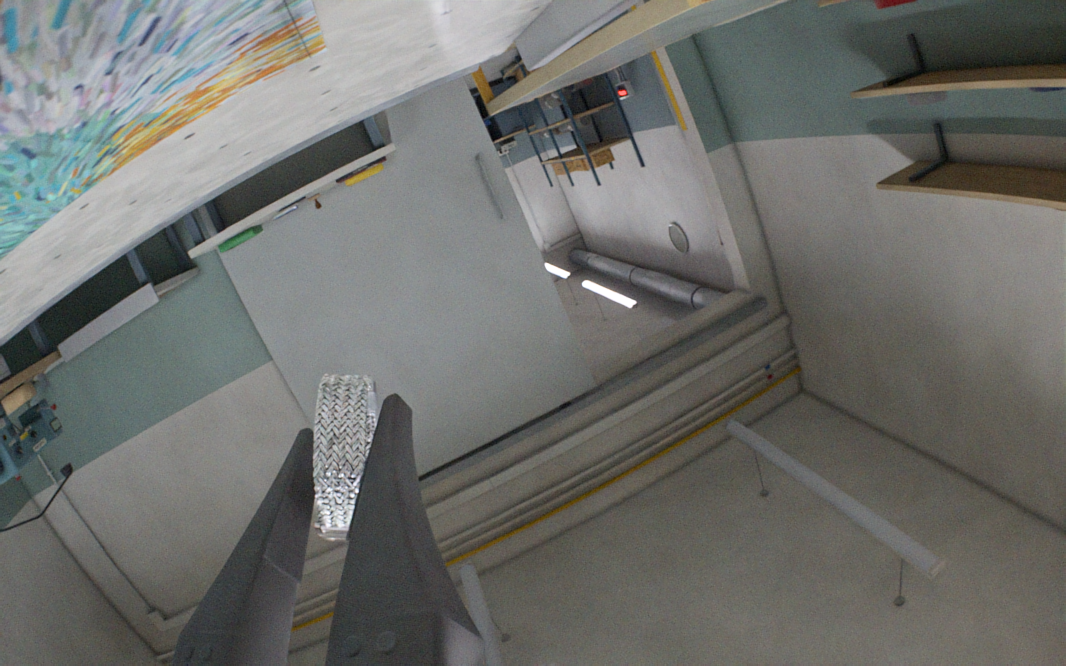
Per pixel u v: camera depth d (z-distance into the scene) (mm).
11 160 133
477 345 2867
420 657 89
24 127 120
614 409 3190
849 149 2163
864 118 1979
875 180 2098
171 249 2452
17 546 2157
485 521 3141
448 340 2827
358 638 97
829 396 3208
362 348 2737
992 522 1848
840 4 1749
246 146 373
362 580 109
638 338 6380
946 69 1449
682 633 2271
